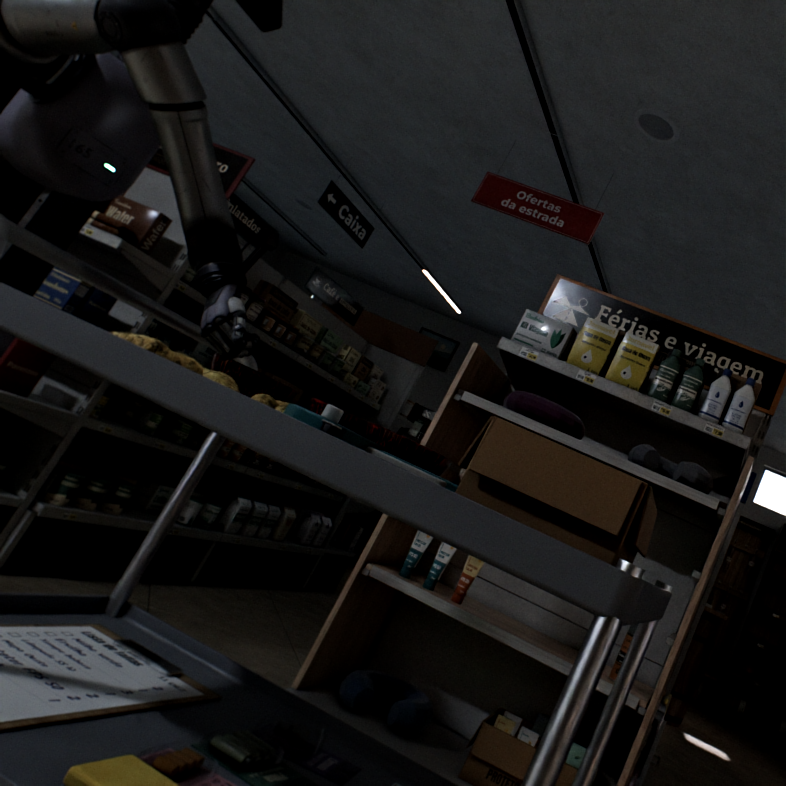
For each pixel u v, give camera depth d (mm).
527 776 577
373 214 6477
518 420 2114
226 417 689
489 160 4473
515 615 2266
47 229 1256
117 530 2932
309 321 3951
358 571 2008
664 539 2301
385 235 6921
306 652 3237
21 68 1048
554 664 1895
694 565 2269
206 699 972
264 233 1070
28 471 2554
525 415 2169
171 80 958
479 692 2203
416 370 4796
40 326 737
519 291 6739
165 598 3082
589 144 3794
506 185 3991
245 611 3426
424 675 2232
